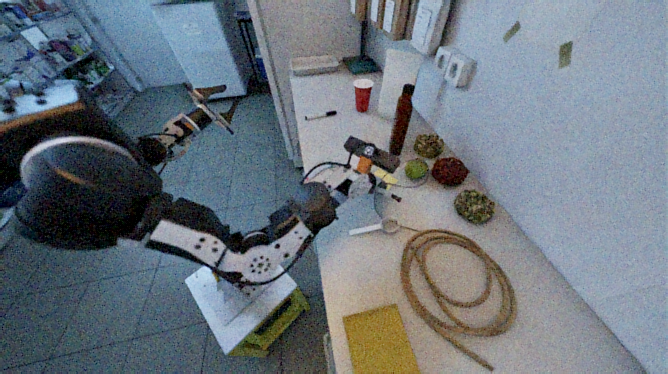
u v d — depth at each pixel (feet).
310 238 1.227
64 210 0.716
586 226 1.307
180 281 4.369
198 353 3.599
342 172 1.273
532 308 1.355
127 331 3.820
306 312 3.967
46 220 0.711
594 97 1.170
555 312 1.338
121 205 0.789
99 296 4.209
